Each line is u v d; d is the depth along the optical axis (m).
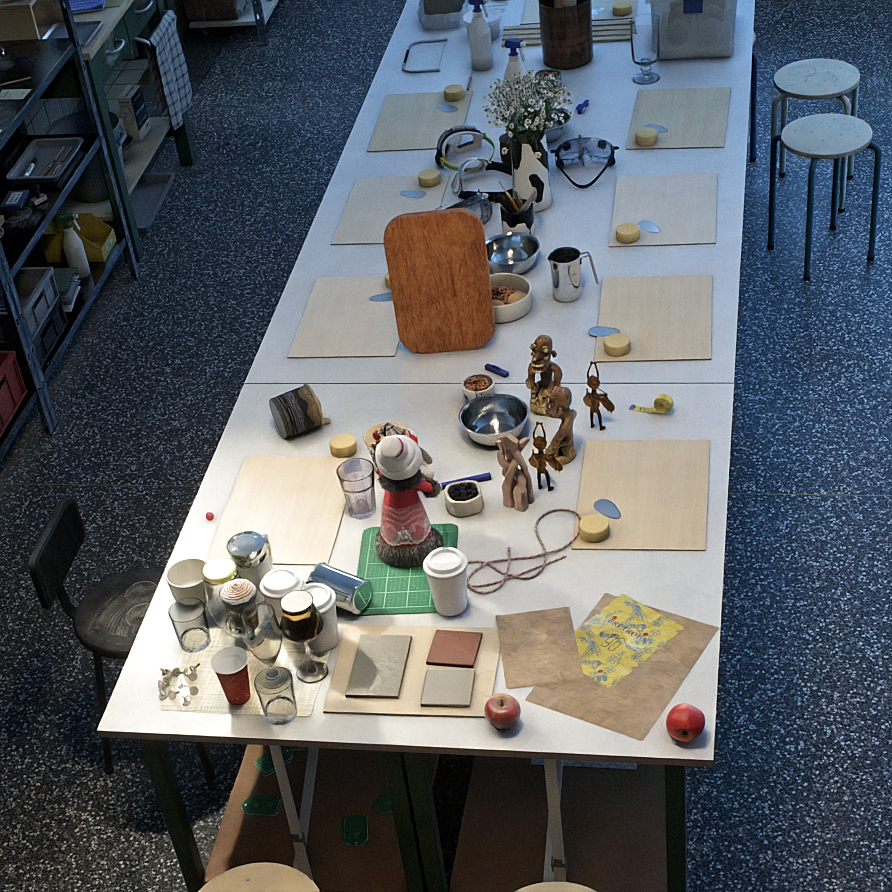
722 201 4.702
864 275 5.748
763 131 6.621
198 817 4.257
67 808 4.339
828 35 7.196
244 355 5.871
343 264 4.708
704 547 3.597
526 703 3.319
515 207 4.679
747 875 3.899
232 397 5.681
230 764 4.383
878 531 4.746
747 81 5.241
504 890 3.685
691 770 4.163
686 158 4.916
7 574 5.109
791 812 4.023
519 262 4.479
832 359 5.401
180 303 6.197
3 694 4.701
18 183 5.773
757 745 4.198
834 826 3.974
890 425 5.104
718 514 3.680
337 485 3.930
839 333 5.506
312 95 7.408
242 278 6.276
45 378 5.596
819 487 4.925
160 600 3.703
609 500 3.759
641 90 5.279
